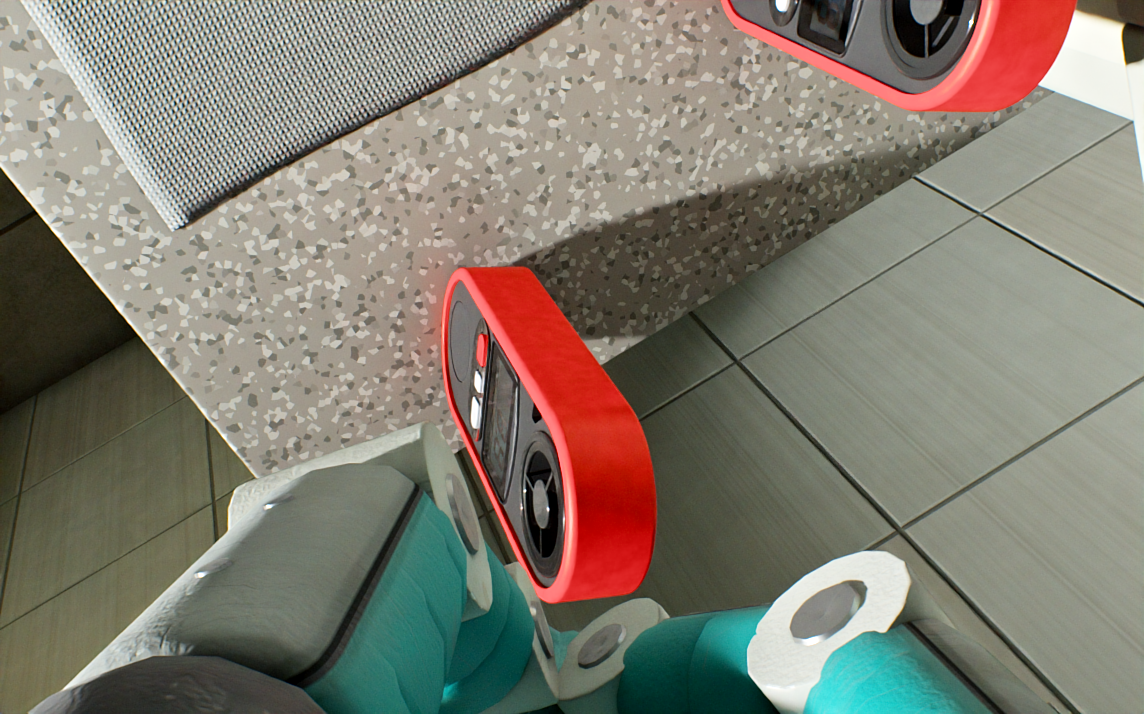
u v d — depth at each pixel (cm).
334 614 6.1
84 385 120.2
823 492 64.9
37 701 81.0
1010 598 54.6
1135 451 58.0
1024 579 55.1
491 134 31.6
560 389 25.3
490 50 30.5
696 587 63.4
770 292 81.7
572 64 31.5
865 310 75.6
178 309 30.9
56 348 122.6
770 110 34.1
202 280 30.8
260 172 29.9
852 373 71.4
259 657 5.4
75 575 91.9
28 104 27.4
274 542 6.9
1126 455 58.1
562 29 30.9
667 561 65.8
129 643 5.6
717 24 32.3
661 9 31.6
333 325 32.6
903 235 80.2
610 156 33.1
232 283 31.1
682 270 35.7
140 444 104.6
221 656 5.4
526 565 26.4
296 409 33.4
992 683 8.4
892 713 8.4
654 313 36.0
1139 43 24.5
